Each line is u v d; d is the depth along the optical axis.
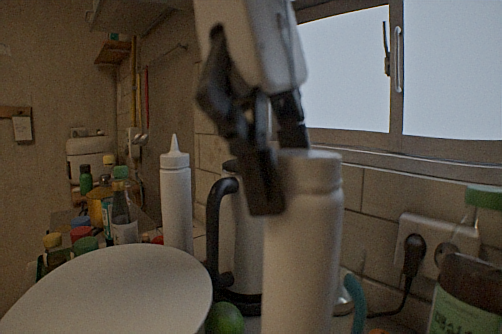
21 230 1.425
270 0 0.165
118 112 1.792
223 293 0.470
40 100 1.438
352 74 0.529
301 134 0.227
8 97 1.320
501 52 0.302
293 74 0.180
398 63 0.379
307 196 0.174
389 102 0.470
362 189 0.438
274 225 0.188
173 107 1.004
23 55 1.347
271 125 0.654
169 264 0.408
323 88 0.594
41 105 1.446
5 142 1.330
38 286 0.305
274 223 0.188
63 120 1.564
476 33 0.317
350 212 0.462
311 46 0.605
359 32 0.501
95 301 0.296
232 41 0.149
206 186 0.857
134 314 0.285
